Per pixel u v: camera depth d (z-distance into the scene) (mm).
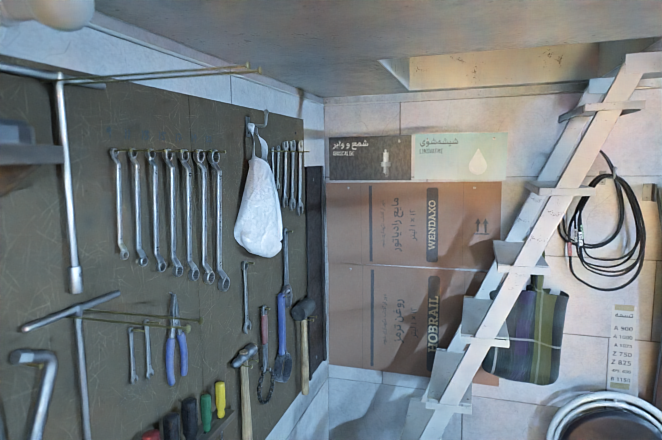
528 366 1735
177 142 930
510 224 1771
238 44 1012
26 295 626
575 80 1618
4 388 601
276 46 1035
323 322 1907
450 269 1857
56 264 669
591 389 1761
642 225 1538
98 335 746
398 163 1861
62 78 628
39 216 641
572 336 1757
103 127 746
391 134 1859
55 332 670
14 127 501
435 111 1799
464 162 1787
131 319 817
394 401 1996
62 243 677
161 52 936
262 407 1340
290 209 1487
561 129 1681
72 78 621
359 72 1364
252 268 1258
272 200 1194
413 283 1899
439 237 1845
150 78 624
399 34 950
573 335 1756
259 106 1358
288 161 1481
